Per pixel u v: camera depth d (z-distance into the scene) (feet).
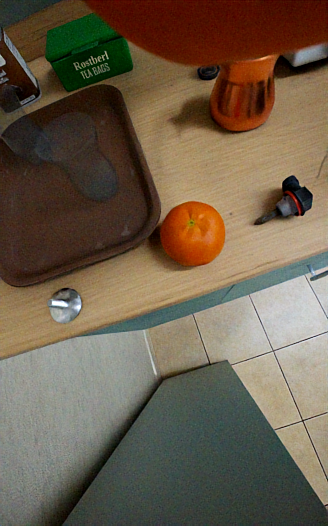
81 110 1.101
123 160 0.934
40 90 1.246
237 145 0.869
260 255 0.712
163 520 0.720
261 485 0.740
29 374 1.035
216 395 1.842
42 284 0.822
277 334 3.190
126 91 1.105
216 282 0.709
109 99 1.069
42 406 1.036
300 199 0.654
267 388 2.988
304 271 2.436
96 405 1.473
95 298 0.765
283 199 0.697
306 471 2.601
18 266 0.847
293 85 0.924
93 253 0.793
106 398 1.630
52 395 1.126
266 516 0.616
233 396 1.690
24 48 1.335
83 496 0.985
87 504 0.919
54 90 1.232
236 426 1.216
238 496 0.725
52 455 0.979
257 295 3.423
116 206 0.861
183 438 1.276
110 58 1.076
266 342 3.183
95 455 1.264
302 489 0.666
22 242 0.891
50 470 0.937
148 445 1.322
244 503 0.688
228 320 3.380
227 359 3.205
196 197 0.824
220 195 0.809
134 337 2.802
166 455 1.144
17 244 0.890
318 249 0.686
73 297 0.756
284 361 3.059
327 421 2.733
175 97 1.024
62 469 1.000
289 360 3.051
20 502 0.761
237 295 2.512
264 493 0.702
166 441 1.304
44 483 0.883
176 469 0.994
